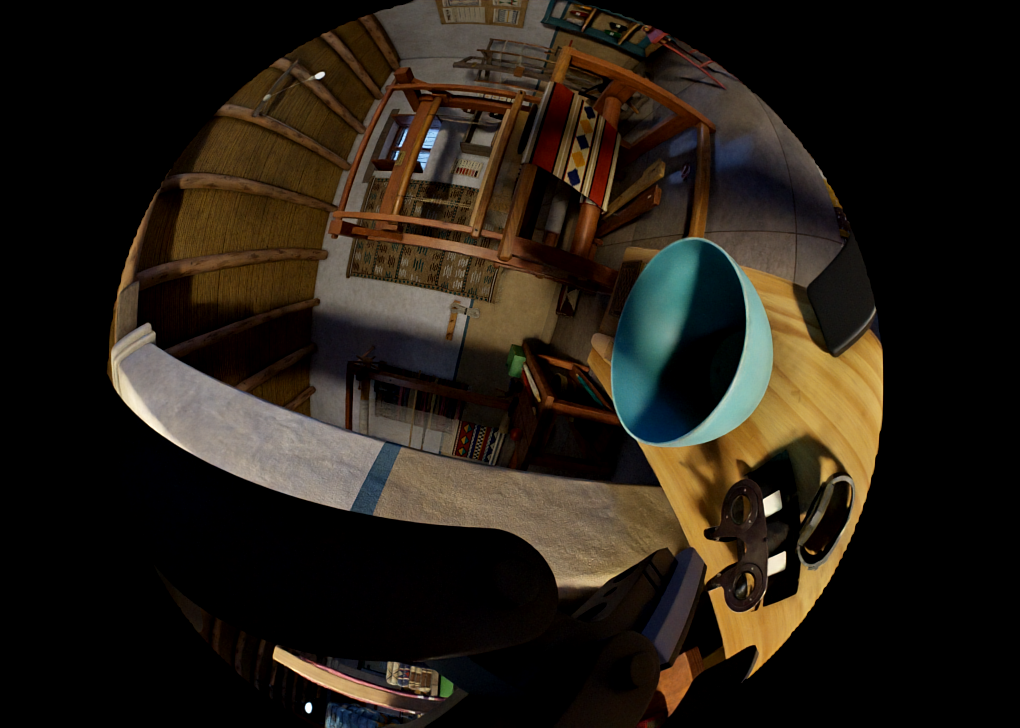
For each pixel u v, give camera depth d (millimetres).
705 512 217
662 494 564
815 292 99
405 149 1254
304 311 2741
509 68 1285
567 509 473
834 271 67
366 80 1386
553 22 639
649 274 251
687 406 257
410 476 458
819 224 219
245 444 358
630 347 293
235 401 441
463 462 536
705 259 189
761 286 185
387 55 1235
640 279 259
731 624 102
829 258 226
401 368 3224
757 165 415
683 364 278
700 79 400
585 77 1715
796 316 137
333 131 1678
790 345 147
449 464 519
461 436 2830
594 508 488
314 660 2083
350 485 391
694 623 454
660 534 433
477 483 489
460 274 2819
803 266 358
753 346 117
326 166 1960
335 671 246
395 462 479
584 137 758
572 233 2701
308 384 3248
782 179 312
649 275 252
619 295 508
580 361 2162
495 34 1087
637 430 234
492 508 439
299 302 2579
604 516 469
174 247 606
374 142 2185
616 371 288
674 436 222
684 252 202
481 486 484
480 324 3062
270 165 1188
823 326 94
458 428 2796
